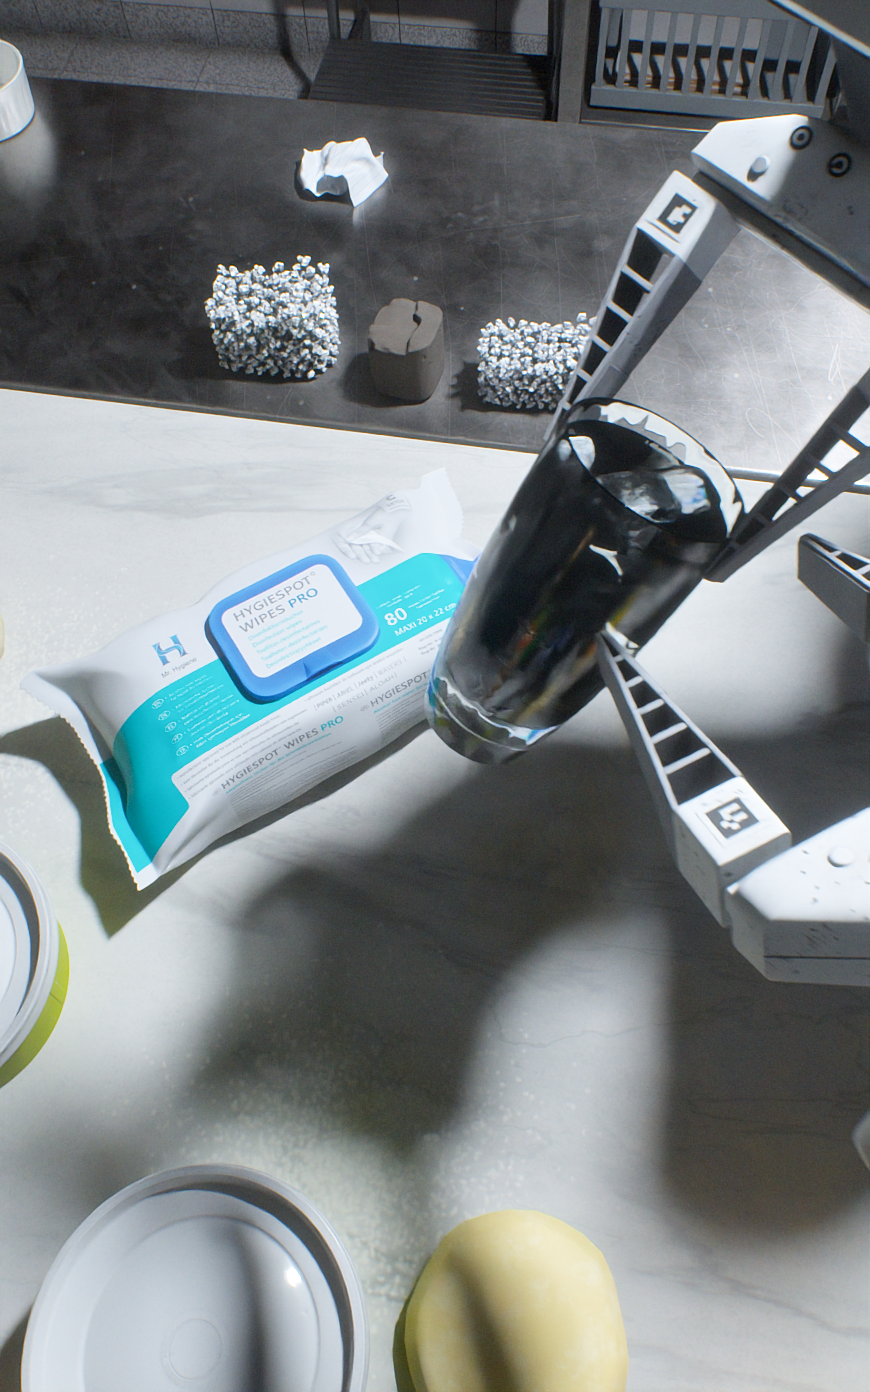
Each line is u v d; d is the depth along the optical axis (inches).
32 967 23.41
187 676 25.26
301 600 25.76
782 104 77.08
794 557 29.66
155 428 32.43
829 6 11.14
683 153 36.92
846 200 14.69
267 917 25.75
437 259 35.12
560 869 26.02
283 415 32.54
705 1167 23.04
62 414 32.80
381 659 25.30
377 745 26.56
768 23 72.59
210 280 35.06
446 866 26.15
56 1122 23.89
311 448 31.90
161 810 24.60
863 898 10.95
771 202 15.13
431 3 91.04
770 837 11.76
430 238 35.55
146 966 25.34
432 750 27.50
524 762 27.27
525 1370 20.52
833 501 30.42
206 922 25.75
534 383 31.32
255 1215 21.15
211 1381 19.69
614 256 34.90
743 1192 22.80
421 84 81.05
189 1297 20.31
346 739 25.59
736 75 75.94
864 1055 23.92
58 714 28.32
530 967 25.02
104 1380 19.94
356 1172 23.23
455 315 34.02
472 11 91.00
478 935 25.39
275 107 38.72
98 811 27.09
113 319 34.45
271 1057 24.34
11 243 36.13
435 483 29.41
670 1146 23.24
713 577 16.03
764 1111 23.48
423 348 30.64
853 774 26.82
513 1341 20.74
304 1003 24.84
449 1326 20.92
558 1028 24.40
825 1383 21.26
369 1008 24.74
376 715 25.59
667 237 15.93
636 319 16.25
